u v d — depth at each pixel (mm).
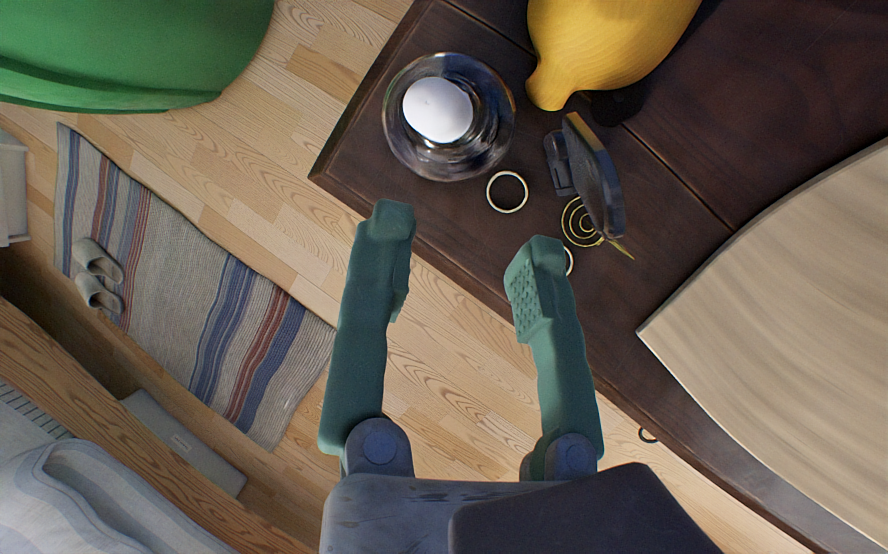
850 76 190
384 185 289
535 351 149
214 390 1169
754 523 868
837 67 190
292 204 861
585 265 272
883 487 263
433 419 992
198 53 586
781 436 265
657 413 300
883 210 199
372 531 77
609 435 879
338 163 291
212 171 881
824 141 200
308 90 750
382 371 117
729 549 923
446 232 291
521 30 220
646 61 169
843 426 251
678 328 257
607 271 269
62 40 405
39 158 1029
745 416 266
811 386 244
